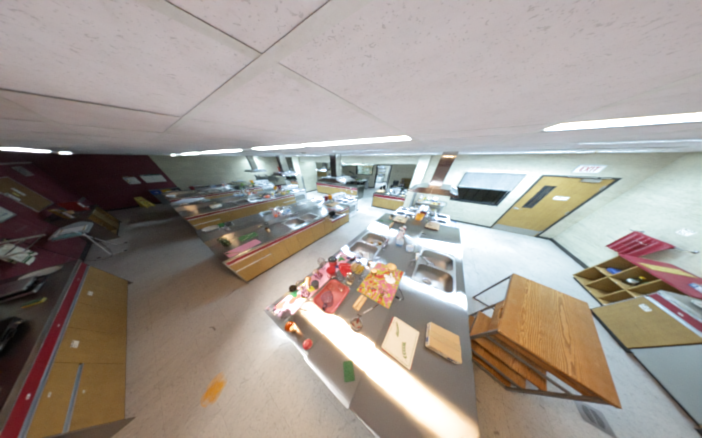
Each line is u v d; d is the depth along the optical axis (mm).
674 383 1203
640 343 1431
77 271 1732
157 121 504
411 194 4738
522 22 134
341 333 983
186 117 449
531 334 1033
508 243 3476
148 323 1763
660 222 2088
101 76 228
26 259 1869
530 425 1097
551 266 2733
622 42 157
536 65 196
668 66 197
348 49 168
